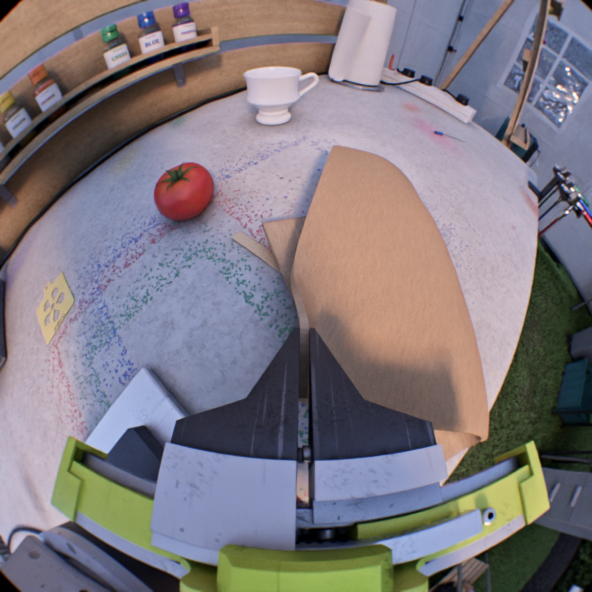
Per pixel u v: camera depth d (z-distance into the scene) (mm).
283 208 203
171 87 251
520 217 244
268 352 153
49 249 177
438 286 131
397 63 747
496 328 168
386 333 126
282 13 219
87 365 134
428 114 362
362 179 167
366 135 274
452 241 203
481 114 1029
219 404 137
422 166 254
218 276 173
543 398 799
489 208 237
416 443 51
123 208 201
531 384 846
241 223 194
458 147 305
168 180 156
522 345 942
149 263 175
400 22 477
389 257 141
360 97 354
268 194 210
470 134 356
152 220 194
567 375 808
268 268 178
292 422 59
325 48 355
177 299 163
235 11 176
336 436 55
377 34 248
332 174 169
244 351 152
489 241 210
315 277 135
